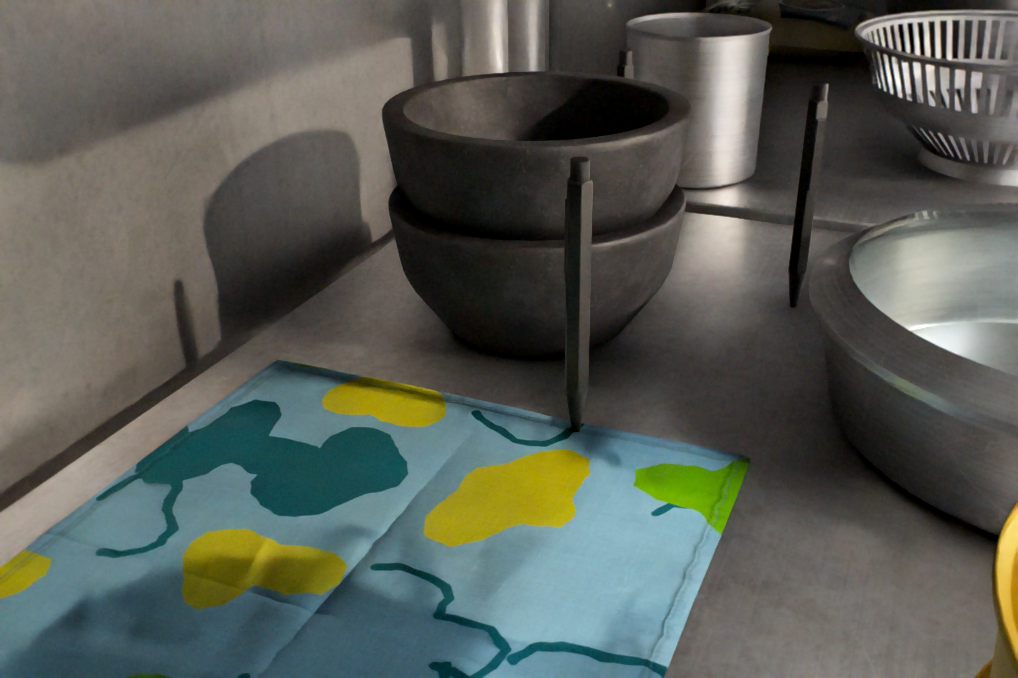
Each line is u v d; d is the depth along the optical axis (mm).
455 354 614
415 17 826
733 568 434
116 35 537
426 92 627
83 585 428
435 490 486
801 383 576
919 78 1009
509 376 588
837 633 398
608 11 1268
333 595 420
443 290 574
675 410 552
